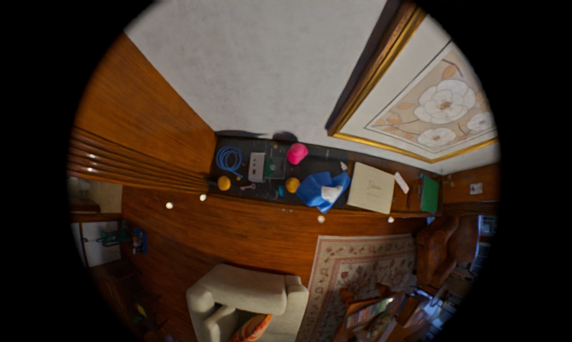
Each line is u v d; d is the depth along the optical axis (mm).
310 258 1504
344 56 256
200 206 1573
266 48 267
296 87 416
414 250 1471
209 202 1580
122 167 248
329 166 855
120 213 1524
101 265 732
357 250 1502
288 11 158
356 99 363
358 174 830
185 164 592
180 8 103
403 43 134
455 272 1159
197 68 318
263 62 318
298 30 206
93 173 142
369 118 459
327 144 855
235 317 828
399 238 1506
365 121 486
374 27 146
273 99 496
